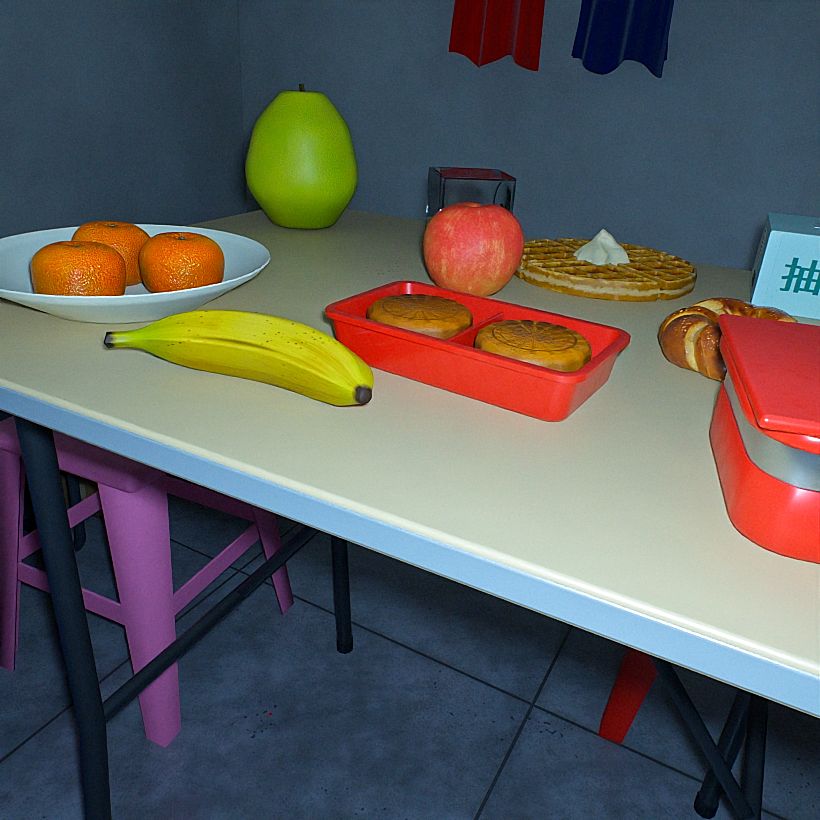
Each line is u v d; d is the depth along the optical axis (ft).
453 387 1.343
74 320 1.612
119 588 3.102
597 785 3.233
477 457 1.141
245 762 3.245
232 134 7.401
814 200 5.215
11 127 5.372
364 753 3.320
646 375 1.501
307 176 2.444
